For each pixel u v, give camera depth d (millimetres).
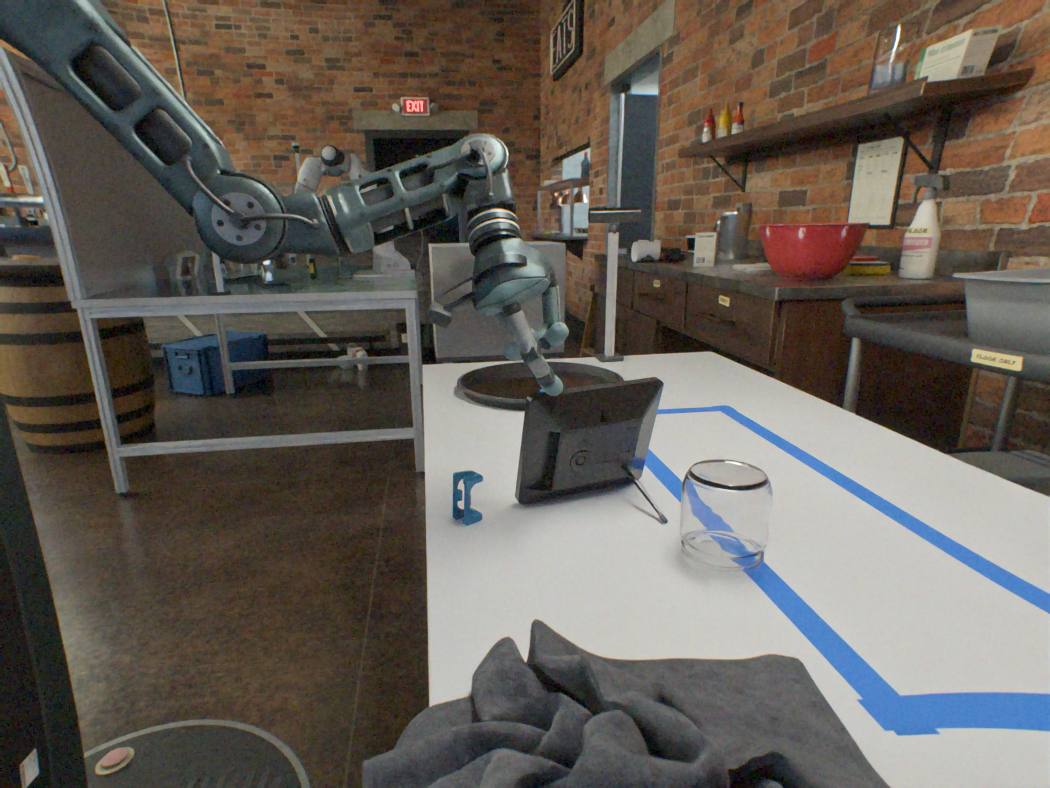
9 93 2260
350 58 7405
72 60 606
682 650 538
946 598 607
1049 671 522
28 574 851
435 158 710
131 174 3037
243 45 7234
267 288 2773
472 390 1344
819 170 2429
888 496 824
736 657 529
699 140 3448
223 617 1868
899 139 2014
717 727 451
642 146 5070
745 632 560
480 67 7609
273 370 4987
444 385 1414
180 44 7162
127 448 2652
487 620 580
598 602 605
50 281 2978
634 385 784
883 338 1351
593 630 564
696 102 3461
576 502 816
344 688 1576
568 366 1506
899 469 910
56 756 917
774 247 1785
